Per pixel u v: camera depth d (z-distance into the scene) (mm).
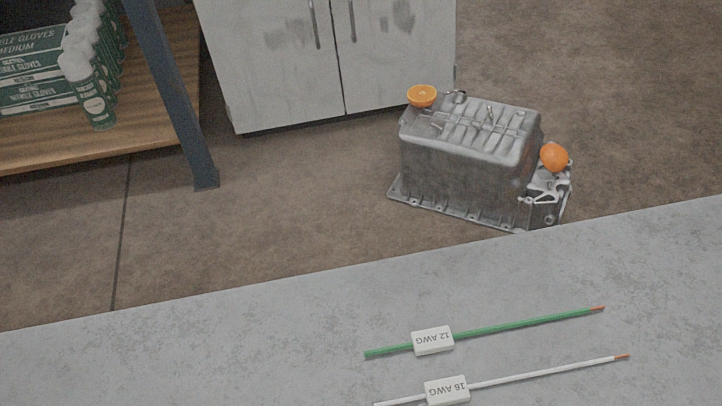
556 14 2073
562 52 1930
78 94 1509
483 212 1492
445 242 1475
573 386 294
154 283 1476
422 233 1500
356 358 314
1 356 335
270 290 348
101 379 320
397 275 346
